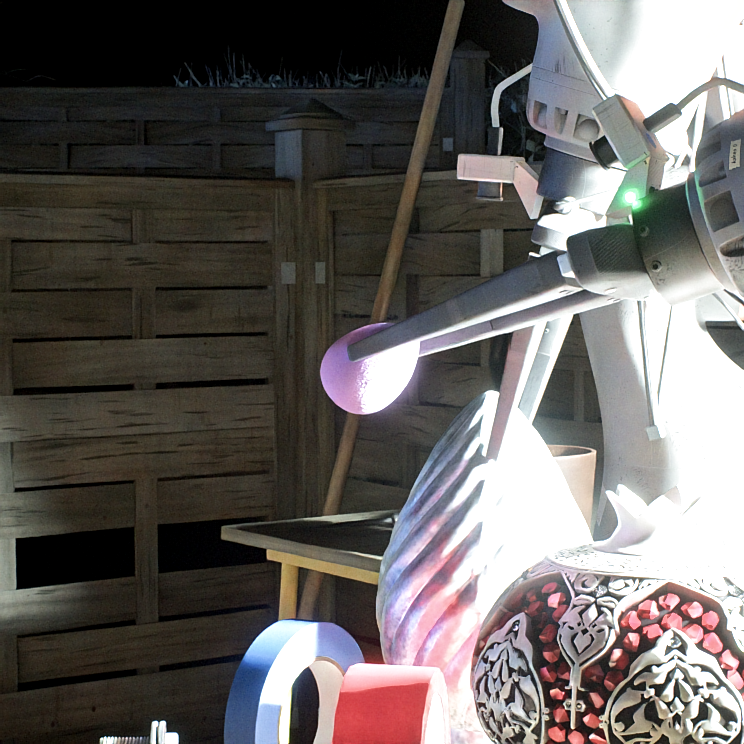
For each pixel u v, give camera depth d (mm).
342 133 3643
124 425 3455
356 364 996
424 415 3367
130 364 3456
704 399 1546
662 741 905
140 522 3487
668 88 1141
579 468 2143
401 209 3294
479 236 3258
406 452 3413
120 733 3480
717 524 1530
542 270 920
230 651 3606
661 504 969
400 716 1080
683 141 1174
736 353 2762
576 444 3023
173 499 3532
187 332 3532
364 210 3528
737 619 922
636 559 961
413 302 3406
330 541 2391
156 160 6022
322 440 3626
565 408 3086
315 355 3631
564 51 1147
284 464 3637
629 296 967
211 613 4847
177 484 3535
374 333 1001
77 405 3400
